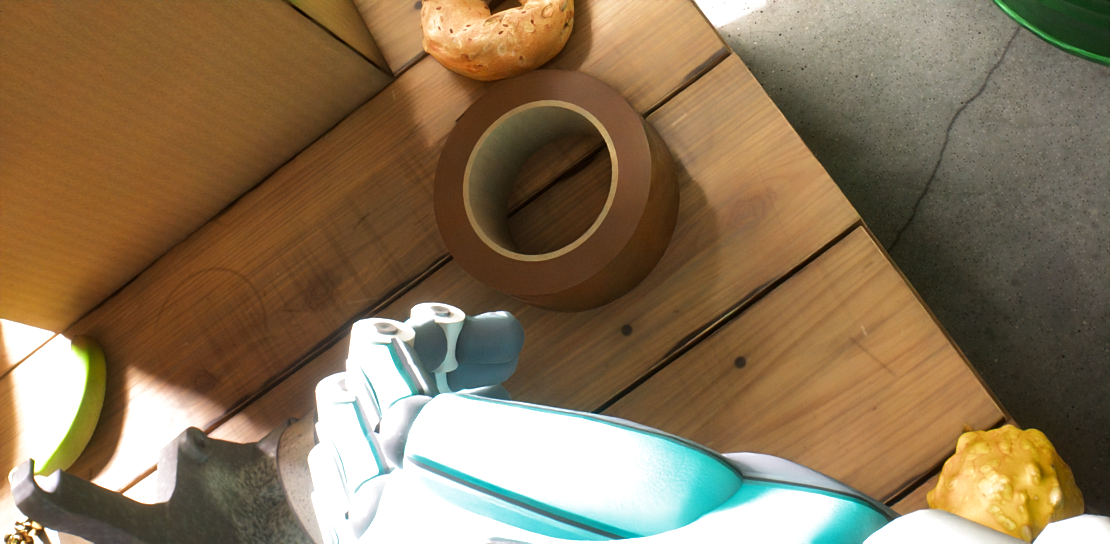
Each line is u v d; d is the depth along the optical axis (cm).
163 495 50.9
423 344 17.6
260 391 65.6
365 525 14.9
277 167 70.8
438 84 69.6
